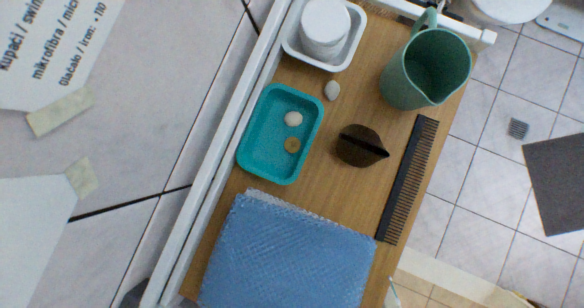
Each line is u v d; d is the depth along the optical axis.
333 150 0.375
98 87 0.146
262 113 0.360
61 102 0.127
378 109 0.379
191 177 0.316
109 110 0.159
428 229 1.477
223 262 0.328
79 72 0.130
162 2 0.165
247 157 0.360
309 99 0.351
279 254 0.331
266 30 0.299
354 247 0.328
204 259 0.366
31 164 0.128
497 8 1.110
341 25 0.324
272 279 0.327
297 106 0.377
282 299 0.321
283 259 0.326
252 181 0.374
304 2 0.361
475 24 1.361
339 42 0.340
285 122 0.372
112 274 0.235
